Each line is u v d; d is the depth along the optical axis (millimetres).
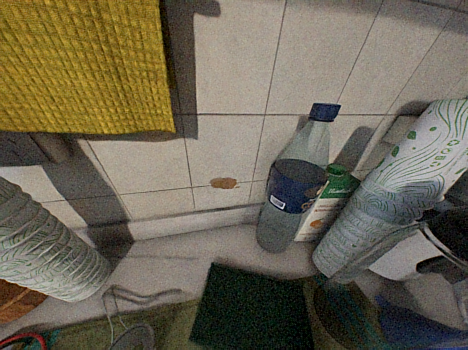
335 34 202
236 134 260
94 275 261
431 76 276
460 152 147
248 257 337
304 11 181
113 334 208
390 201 191
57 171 231
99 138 216
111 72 130
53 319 238
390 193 191
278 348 212
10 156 177
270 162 317
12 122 134
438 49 247
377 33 213
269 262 329
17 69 118
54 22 105
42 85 127
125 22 117
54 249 196
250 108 238
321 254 307
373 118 306
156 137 233
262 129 265
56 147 194
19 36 109
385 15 202
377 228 212
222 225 401
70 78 125
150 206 318
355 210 234
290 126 274
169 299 266
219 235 383
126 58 129
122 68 132
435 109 155
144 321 237
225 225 405
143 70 136
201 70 194
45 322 235
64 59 117
